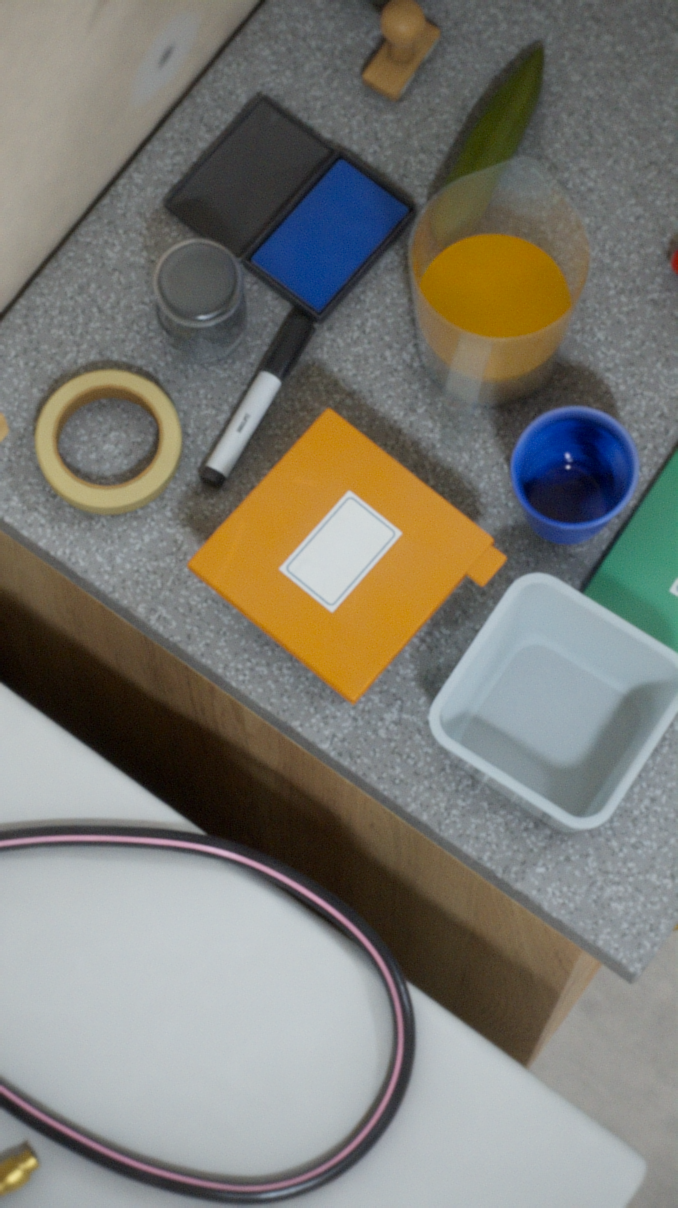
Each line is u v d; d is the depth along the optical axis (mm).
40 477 1889
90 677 2181
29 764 1824
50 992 1779
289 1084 1761
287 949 1786
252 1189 1727
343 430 1801
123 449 1894
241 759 2053
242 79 1977
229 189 1948
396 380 1908
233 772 2121
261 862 1794
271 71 1979
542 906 1799
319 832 2097
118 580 1867
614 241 1937
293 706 1840
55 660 2221
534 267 1866
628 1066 2670
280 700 1841
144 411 1903
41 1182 1744
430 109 1969
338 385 1907
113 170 1964
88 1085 1761
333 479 1791
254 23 1990
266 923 1791
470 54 1982
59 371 1912
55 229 1935
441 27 1988
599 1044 2677
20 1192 1742
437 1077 1761
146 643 1918
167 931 1790
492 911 1917
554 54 1981
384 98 1972
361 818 1943
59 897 1798
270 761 1985
